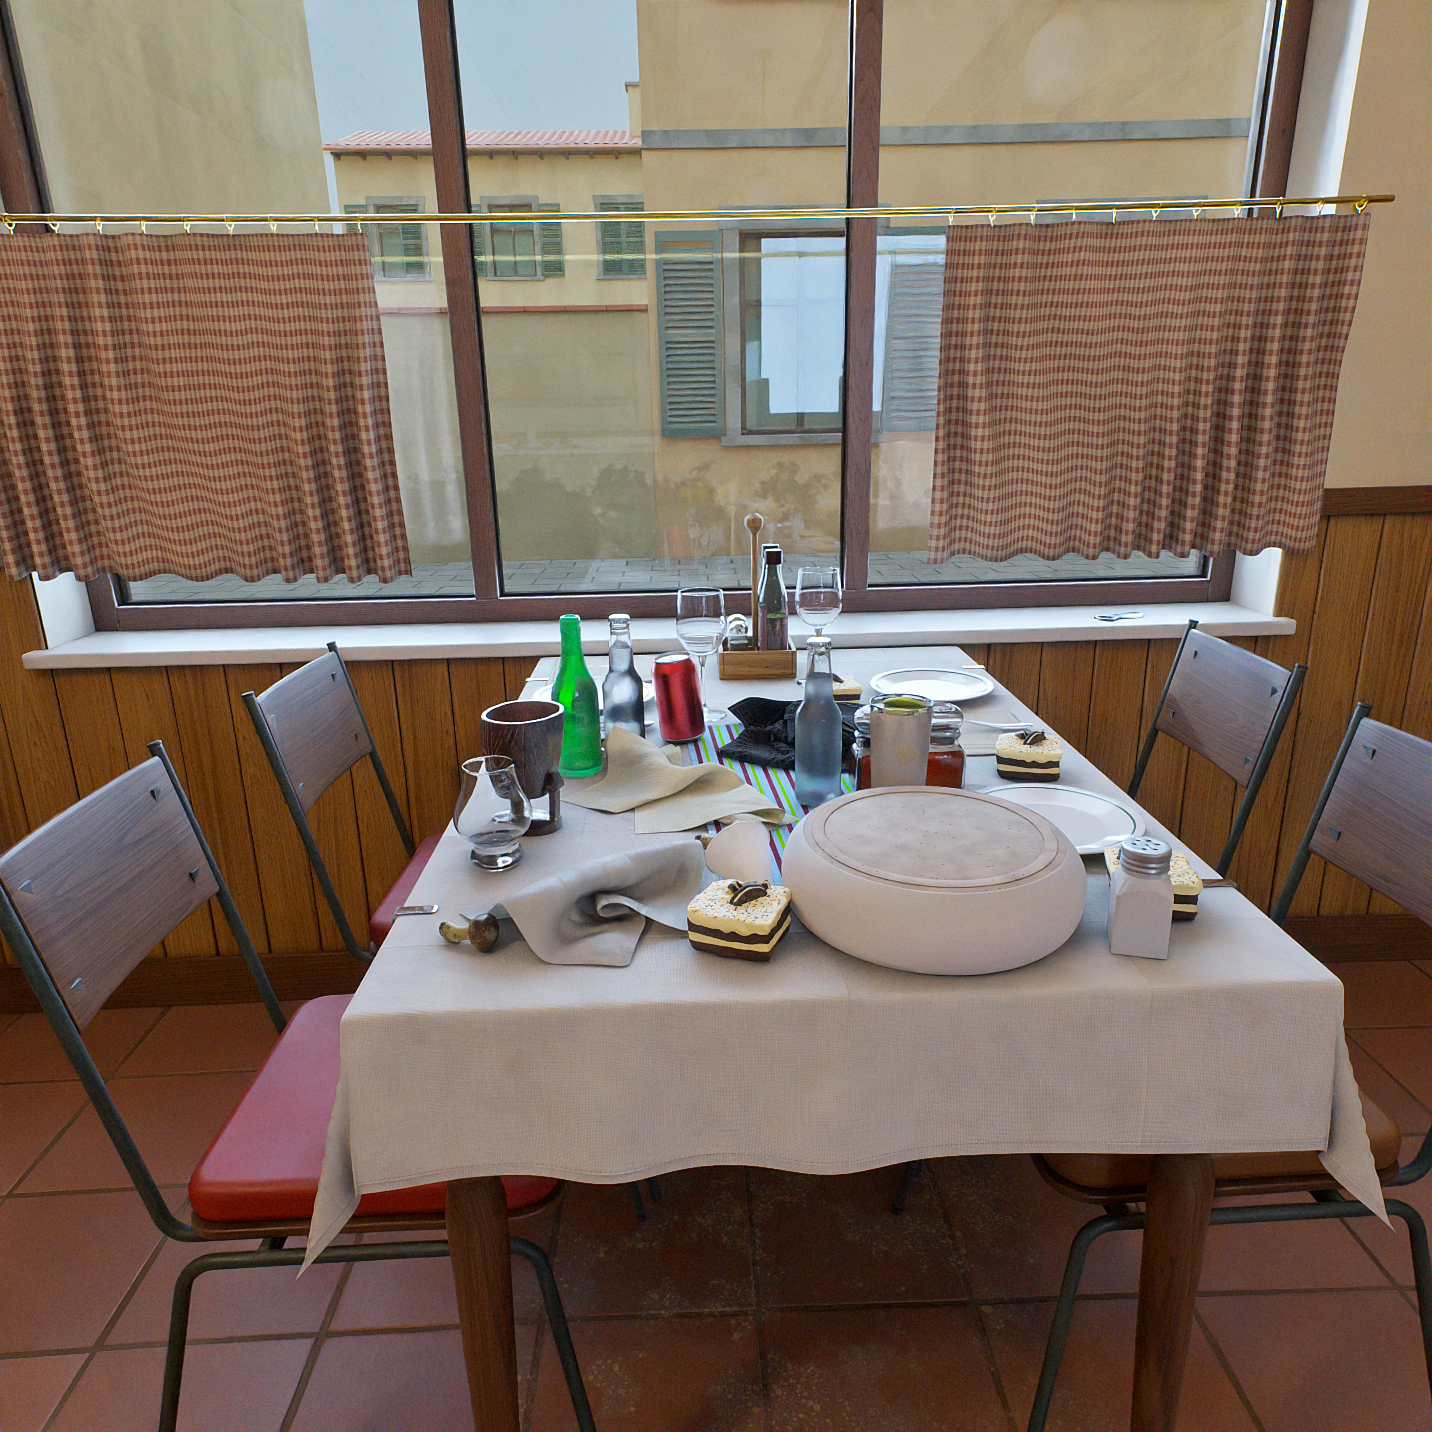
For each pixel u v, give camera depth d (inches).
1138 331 72.51
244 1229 41.81
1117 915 34.56
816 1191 65.06
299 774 62.03
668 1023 32.79
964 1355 53.94
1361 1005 83.74
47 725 79.97
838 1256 60.18
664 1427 50.55
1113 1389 52.12
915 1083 33.61
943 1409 51.16
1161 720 73.42
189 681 79.36
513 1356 39.87
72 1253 61.96
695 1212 63.57
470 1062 32.89
